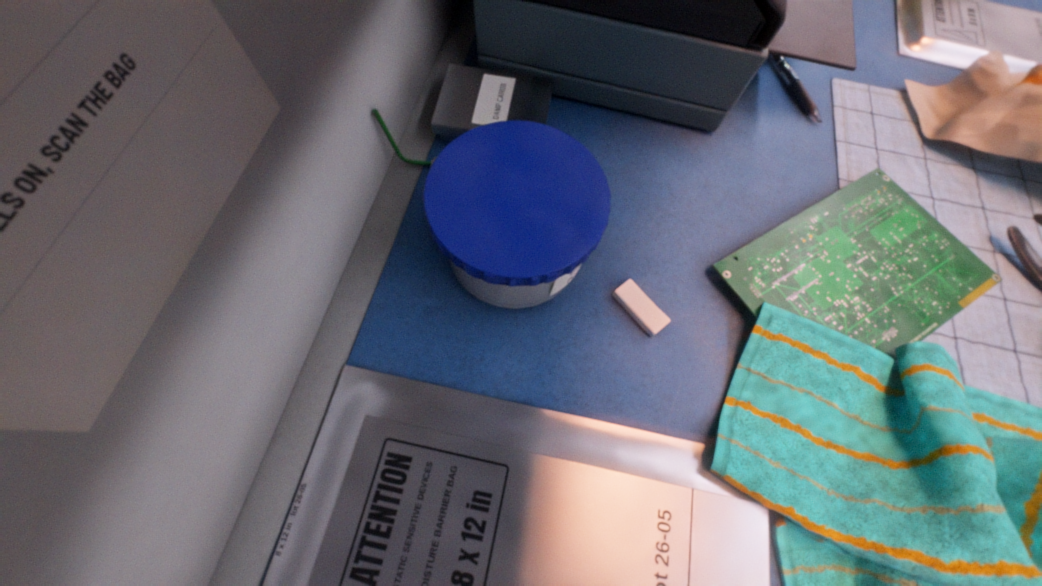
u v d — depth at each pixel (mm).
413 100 373
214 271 191
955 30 429
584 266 324
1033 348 312
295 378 281
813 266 316
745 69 313
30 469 134
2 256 115
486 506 248
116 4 128
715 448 263
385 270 316
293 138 224
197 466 208
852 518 233
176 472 195
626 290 307
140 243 153
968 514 209
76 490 150
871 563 239
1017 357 309
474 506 247
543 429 272
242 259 207
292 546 244
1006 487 247
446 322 303
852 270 315
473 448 260
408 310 305
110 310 147
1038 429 285
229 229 194
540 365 294
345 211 297
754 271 312
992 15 441
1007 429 283
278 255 234
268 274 229
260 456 261
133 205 147
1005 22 437
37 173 118
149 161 149
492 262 236
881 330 297
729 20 286
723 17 285
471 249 239
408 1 320
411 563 236
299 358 281
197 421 201
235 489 243
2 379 121
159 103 148
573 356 297
